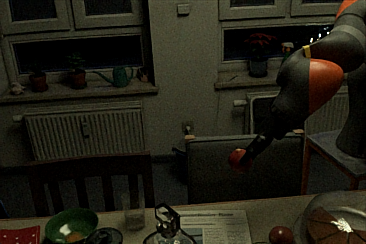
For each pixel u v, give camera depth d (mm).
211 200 1370
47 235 1066
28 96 2555
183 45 2505
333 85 957
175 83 2621
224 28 2711
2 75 2641
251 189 1359
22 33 2608
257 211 1207
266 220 1166
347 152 1628
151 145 2829
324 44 1043
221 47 2772
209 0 2388
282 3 2635
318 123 2715
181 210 1227
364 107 1545
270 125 1030
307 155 1827
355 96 1555
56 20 2568
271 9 2648
